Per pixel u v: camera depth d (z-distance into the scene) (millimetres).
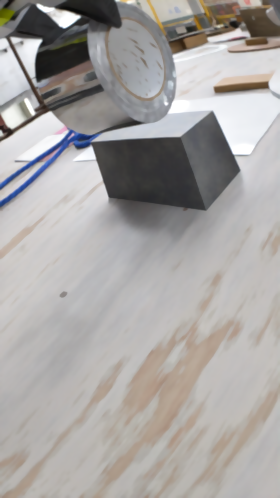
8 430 221
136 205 403
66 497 165
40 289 347
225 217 320
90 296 308
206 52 1176
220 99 601
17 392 249
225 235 300
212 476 151
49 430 212
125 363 236
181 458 167
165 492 152
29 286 360
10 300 354
